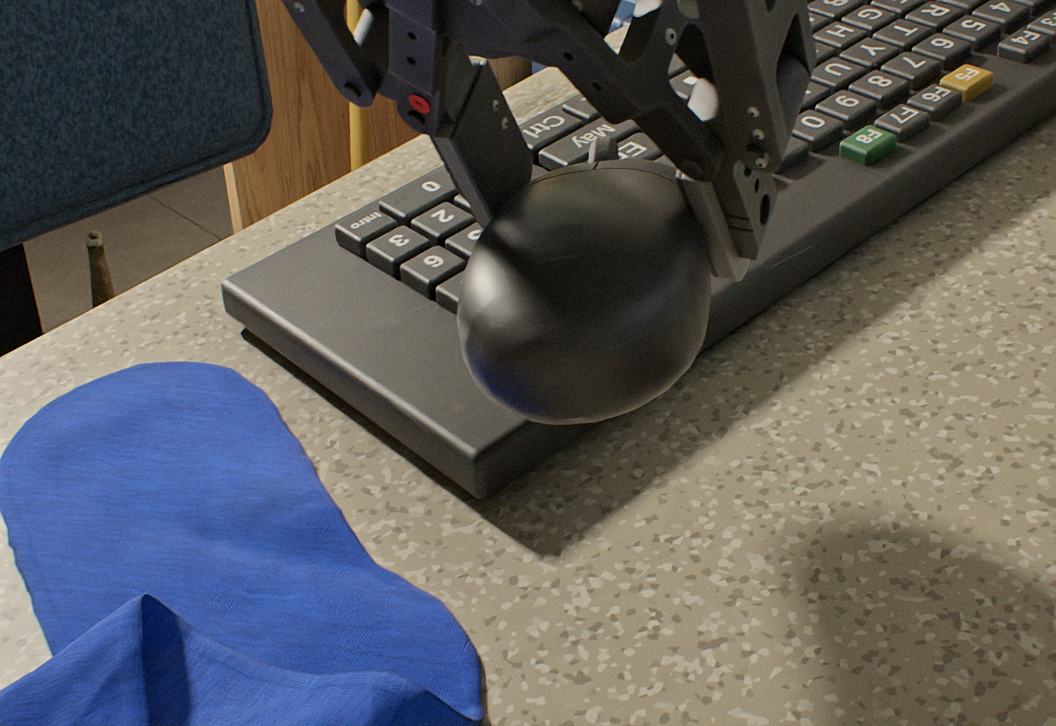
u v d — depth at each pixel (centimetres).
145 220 241.0
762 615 40.0
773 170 35.9
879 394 46.9
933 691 37.4
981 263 52.1
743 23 32.6
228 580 42.6
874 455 44.7
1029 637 38.5
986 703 37.0
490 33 37.1
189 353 52.3
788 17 34.3
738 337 50.0
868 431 45.5
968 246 53.0
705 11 32.8
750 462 44.9
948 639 38.7
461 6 36.9
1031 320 49.2
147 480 46.5
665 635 39.7
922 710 37.0
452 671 39.0
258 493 45.5
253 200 178.4
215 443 47.7
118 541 44.4
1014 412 45.6
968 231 53.8
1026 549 41.0
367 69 41.2
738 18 32.5
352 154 170.8
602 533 43.1
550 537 43.1
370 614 41.0
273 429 48.0
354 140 170.0
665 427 46.6
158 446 47.8
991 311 49.8
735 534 42.5
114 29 104.6
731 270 40.1
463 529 43.8
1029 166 56.9
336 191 60.5
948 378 47.2
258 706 38.1
